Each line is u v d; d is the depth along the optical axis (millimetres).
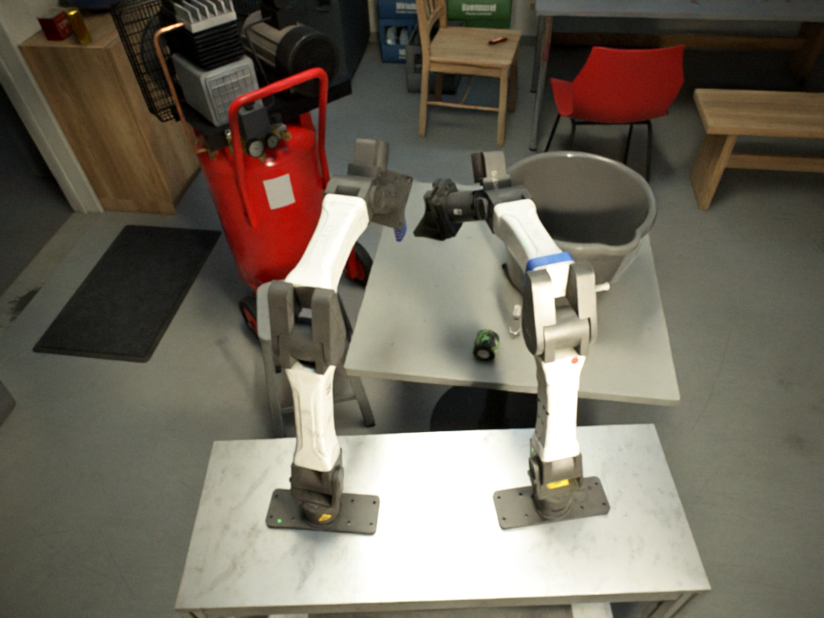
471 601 946
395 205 1061
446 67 2959
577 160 1354
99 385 2171
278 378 2164
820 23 3321
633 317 1323
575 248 1131
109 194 2828
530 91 3593
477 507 1041
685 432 1950
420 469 1096
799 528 1718
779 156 2630
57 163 2689
